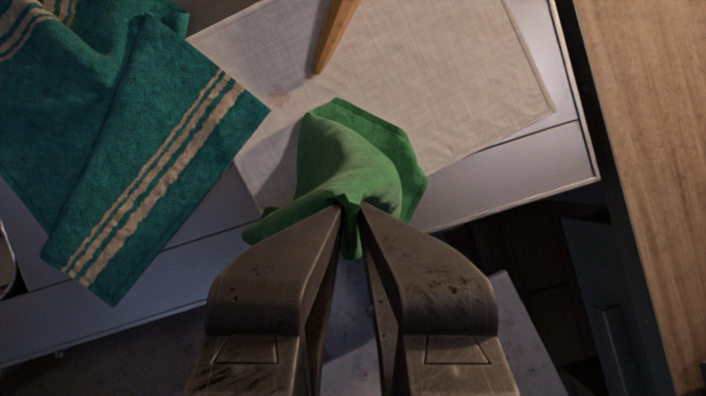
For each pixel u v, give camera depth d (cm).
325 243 9.8
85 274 40.7
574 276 100.2
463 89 40.2
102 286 40.9
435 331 7.1
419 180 40.0
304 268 8.1
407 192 40.5
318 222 11.4
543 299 100.5
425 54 39.8
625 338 49.3
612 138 41.2
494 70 40.1
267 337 7.1
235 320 7.1
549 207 98.8
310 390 8.9
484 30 39.8
